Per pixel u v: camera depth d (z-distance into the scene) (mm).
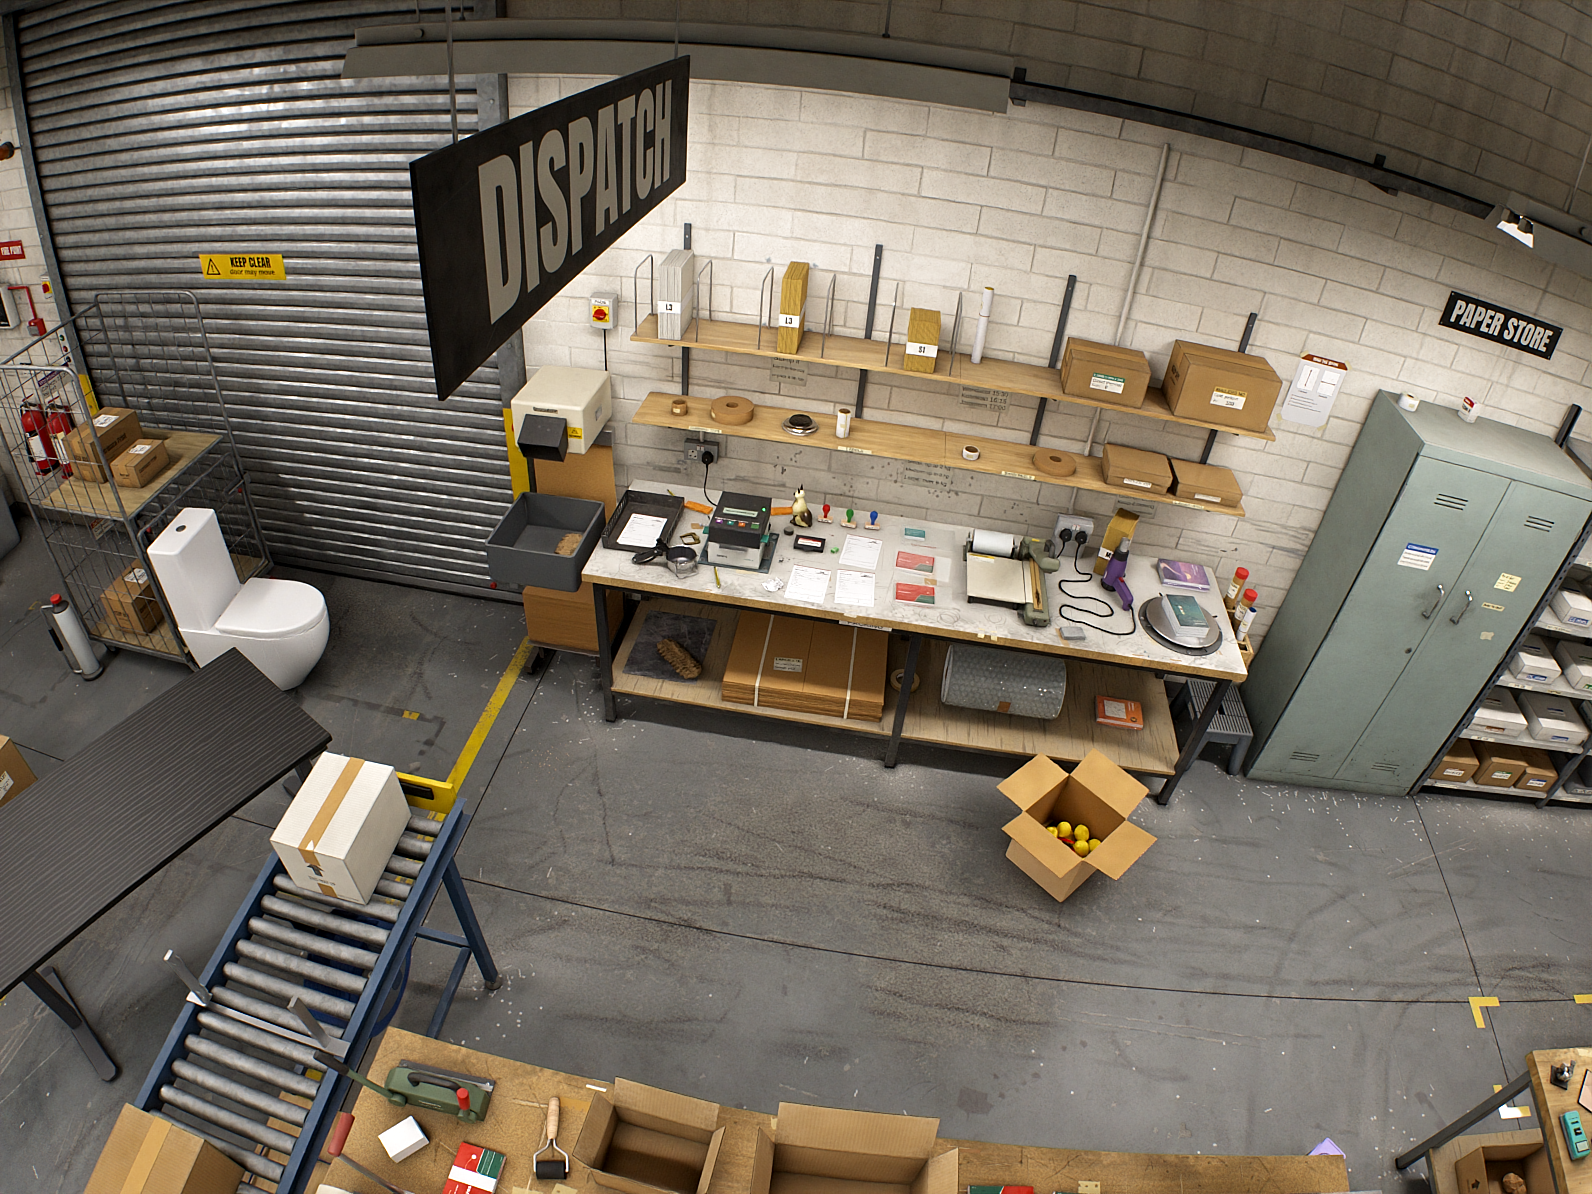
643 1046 2804
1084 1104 2747
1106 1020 3000
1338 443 3372
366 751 3635
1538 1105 1948
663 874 3348
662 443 3827
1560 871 3578
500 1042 2745
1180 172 2827
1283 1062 2867
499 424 3792
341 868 2068
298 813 2121
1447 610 3224
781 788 3731
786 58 1700
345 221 3244
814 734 3984
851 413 3624
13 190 3235
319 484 4131
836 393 3576
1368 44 2408
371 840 2183
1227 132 2567
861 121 2885
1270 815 3802
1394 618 3290
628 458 3896
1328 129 2623
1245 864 3581
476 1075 1857
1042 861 3160
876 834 3589
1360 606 3280
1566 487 2787
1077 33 2591
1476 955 3218
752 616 4038
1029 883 3454
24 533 4537
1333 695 3586
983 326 3218
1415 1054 2869
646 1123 1787
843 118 2886
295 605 3641
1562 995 3033
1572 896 3456
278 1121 2151
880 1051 2869
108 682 3721
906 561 3583
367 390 3758
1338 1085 2786
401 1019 2750
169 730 2664
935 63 1712
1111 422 3486
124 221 3283
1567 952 3208
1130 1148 2624
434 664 4084
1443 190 2637
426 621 4308
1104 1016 3012
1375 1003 3054
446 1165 1682
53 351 3844
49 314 3696
